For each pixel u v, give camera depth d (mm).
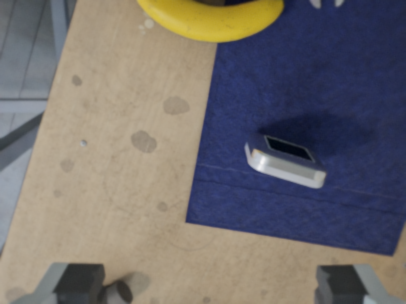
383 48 456
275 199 510
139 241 534
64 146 496
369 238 524
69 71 470
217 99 474
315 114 478
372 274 122
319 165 428
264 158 414
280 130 484
